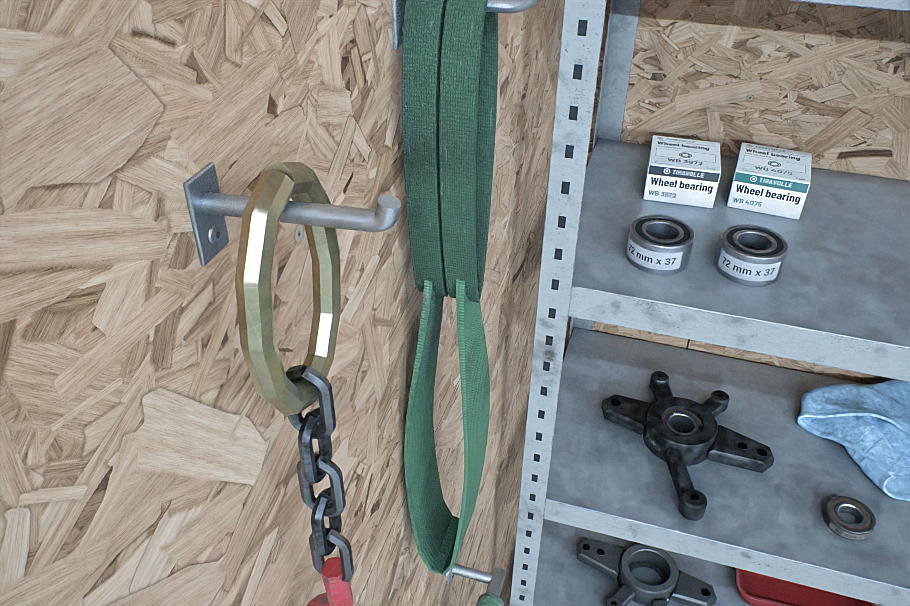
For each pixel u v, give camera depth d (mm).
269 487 380
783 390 1257
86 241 227
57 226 215
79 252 225
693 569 1427
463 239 476
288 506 407
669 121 1129
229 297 310
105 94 223
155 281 262
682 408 1167
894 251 924
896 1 614
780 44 1026
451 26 404
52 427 227
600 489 1091
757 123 1093
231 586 360
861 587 991
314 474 339
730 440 1123
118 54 225
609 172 1080
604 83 1120
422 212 471
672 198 1007
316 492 442
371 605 600
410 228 483
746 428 1188
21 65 193
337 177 388
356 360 465
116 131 230
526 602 1227
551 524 1505
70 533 244
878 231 960
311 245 305
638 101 1126
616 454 1144
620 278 874
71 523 244
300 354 386
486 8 407
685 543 1043
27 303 209
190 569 321
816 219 982
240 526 358
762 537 1029
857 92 1031
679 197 1004
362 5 379
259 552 383
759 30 1024
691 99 1101
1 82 188
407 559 686
